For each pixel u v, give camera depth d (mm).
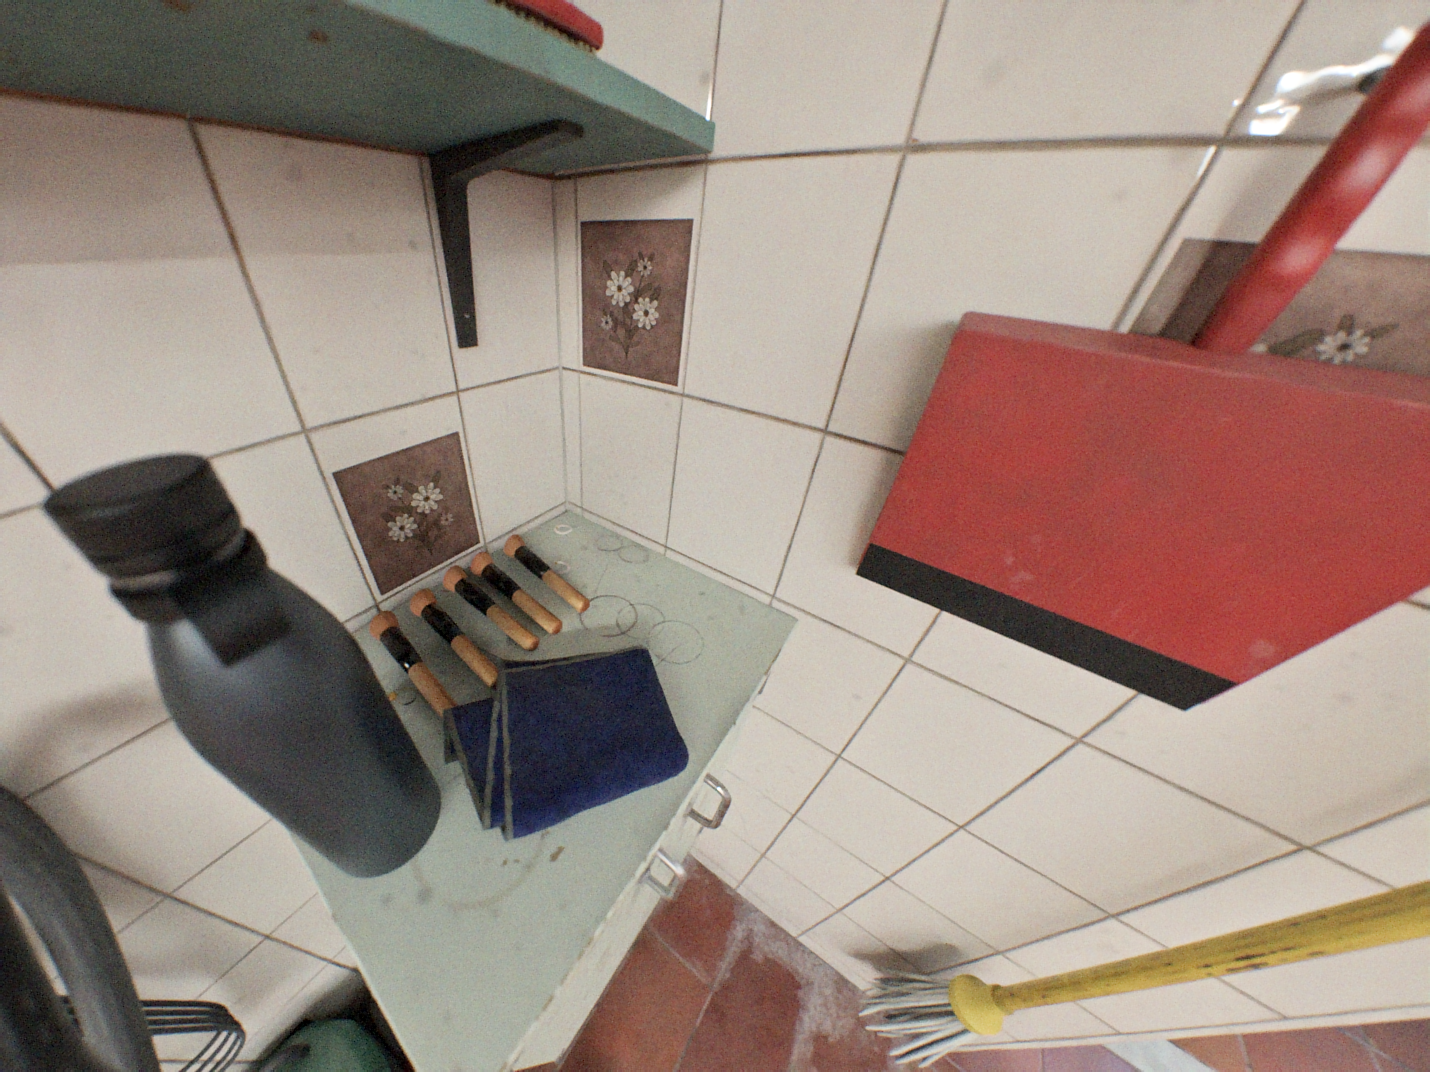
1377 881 237
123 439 246
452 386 422
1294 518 174
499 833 283
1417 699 198
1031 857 406
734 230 333
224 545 140
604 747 316
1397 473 146
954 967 560
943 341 280
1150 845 325
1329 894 256
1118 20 173
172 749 332
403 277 343
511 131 260
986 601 303
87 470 238
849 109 253
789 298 332
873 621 413
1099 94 187
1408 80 118
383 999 209
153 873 352
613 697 353
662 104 244
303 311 297
